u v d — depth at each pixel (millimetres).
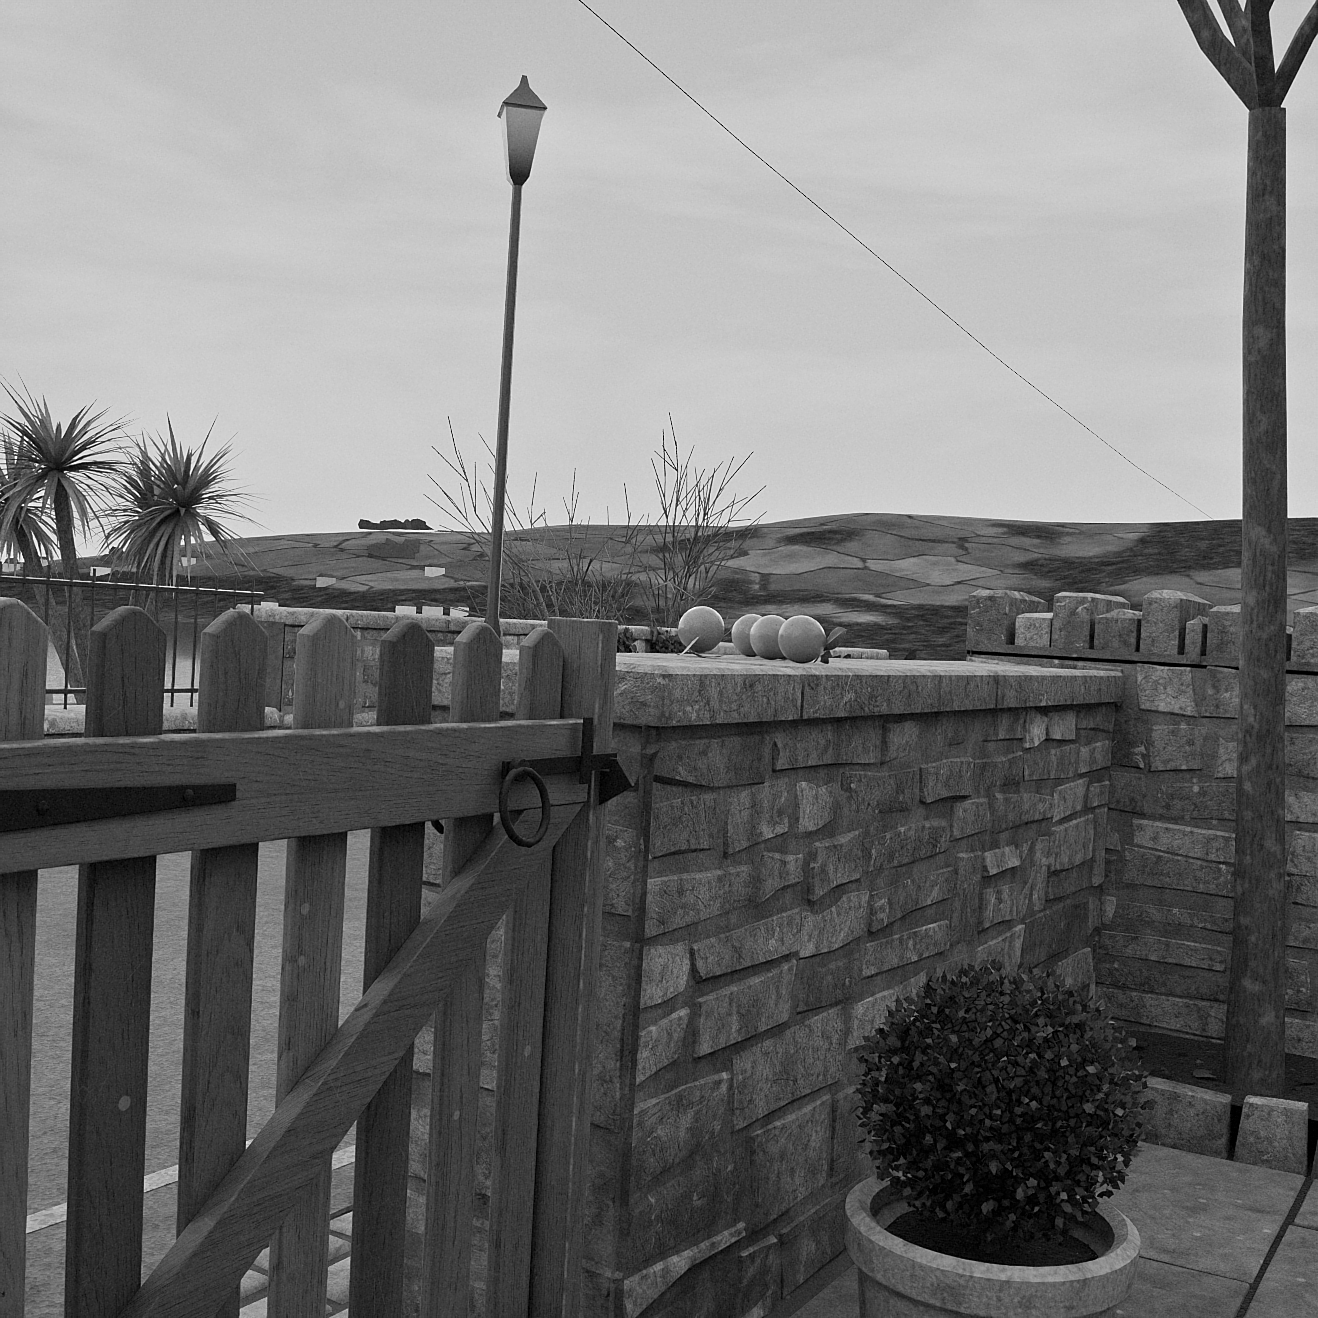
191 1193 1202
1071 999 1783
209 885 1201
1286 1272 2370
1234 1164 2880
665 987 1803
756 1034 2036
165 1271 1166
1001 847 2903
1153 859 3542
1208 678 3479
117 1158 1135
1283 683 3061
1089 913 3501
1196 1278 2332
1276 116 2932
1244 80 2958
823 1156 2246
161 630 1145
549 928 1657
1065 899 3322
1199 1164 2872
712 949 1903
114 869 1119
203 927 1198
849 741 2228
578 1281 1664
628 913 1748
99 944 1111
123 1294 1146
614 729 1766
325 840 1314
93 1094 1113
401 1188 1430
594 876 1643
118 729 1115
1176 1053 3346
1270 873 3062
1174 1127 2979
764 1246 2085
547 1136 1655
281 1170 1256
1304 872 3362
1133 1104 1723
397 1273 1432
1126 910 3577
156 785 1113
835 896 2234
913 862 2501
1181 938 3509
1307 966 3356
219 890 1211
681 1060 1860
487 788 1468
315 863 1305
